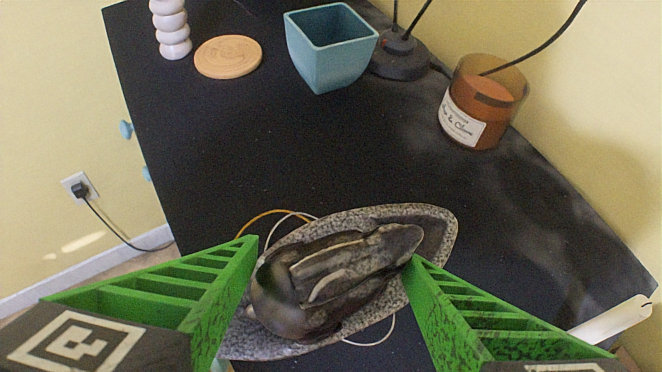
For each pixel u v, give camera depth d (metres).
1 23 0.513
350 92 0.507
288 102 0.484
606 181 0.426
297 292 0.118
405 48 0.516
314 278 0.120
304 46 0.430
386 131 0.472
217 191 0.398
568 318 0.353
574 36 0.389
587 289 0.374
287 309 0.123
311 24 0.477
